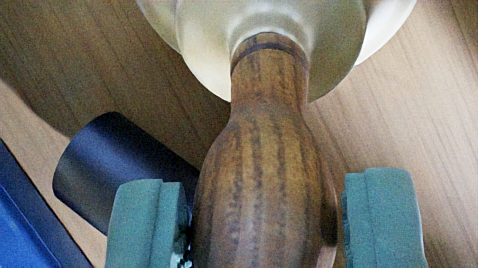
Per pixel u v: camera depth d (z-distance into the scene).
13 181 0.349
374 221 0.184
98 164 0.323
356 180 0.196
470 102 0.340
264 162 0.201
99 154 0.323
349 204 0.190
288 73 0.241
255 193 0.195
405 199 0.190
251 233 0.189
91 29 0.334
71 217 0.367
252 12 0.261
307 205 0.196
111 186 0.320
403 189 0.192
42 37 0.336
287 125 0.215
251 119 0.217
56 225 0.362
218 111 0.345
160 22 0.322
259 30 0.255
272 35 0.252
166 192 0.197
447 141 0.346
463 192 0.355
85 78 0.342
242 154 0.204
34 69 0.342
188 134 0.350
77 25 0.334
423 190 0.355
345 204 0.195
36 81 0.344
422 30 0.329
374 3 0.294
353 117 0.344
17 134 0.353
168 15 0.312
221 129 0.348
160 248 0.183
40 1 0.331
